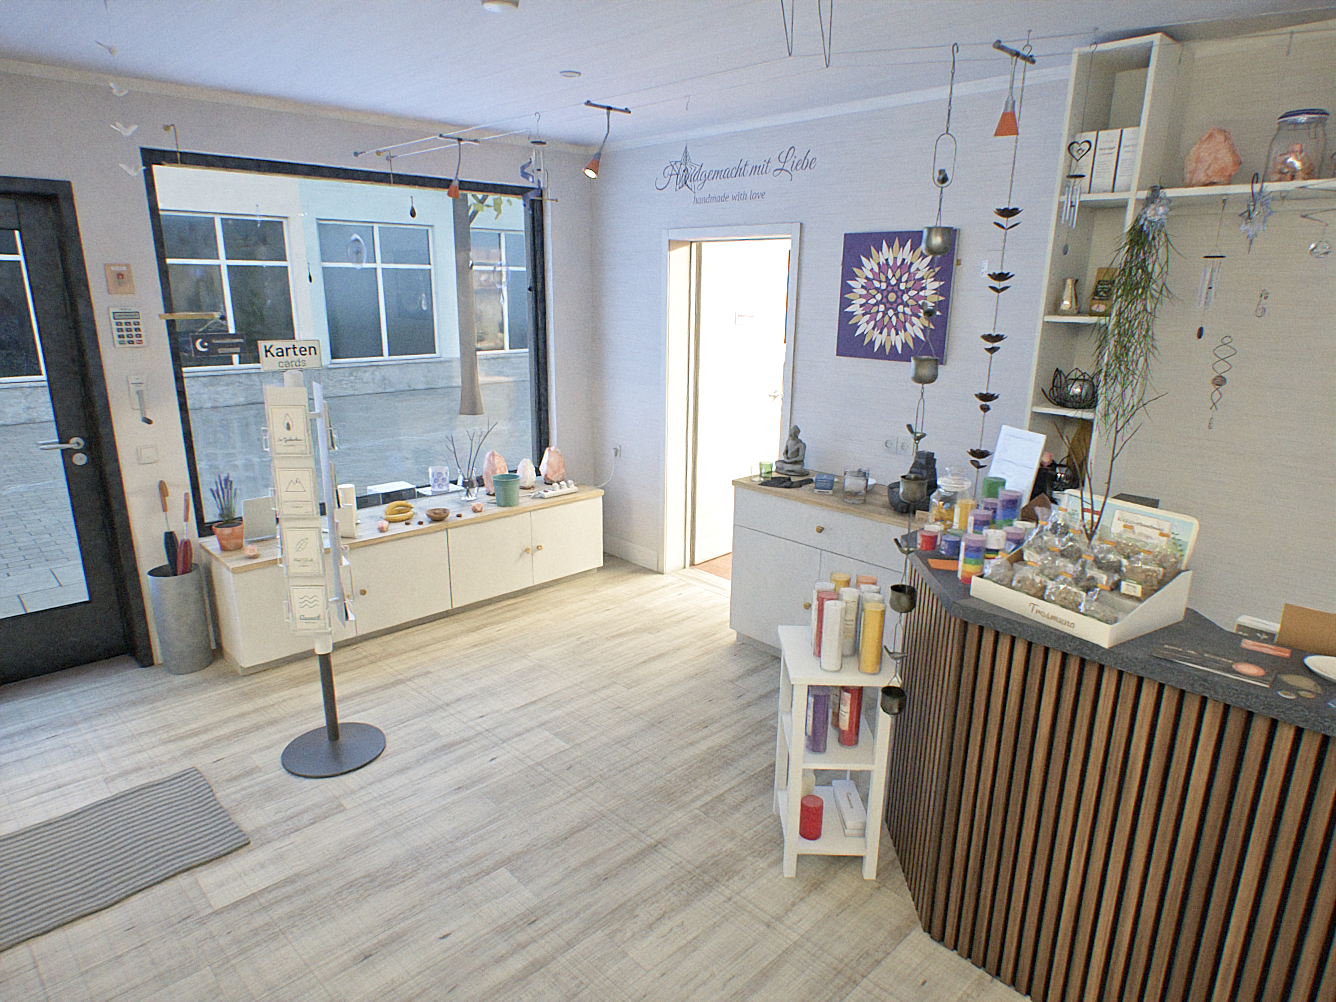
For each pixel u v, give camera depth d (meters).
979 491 3.527
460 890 2.461
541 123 4.195
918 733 2.415
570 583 4.963
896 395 3.736
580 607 4.600
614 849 2.647
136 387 3.565
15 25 2.645
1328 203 2.515
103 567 3.810
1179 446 2.944
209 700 3.544
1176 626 1.891
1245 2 2.293
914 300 3.562
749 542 3.942
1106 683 1.818
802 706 2.373
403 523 4.235
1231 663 1.700
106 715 3.414
